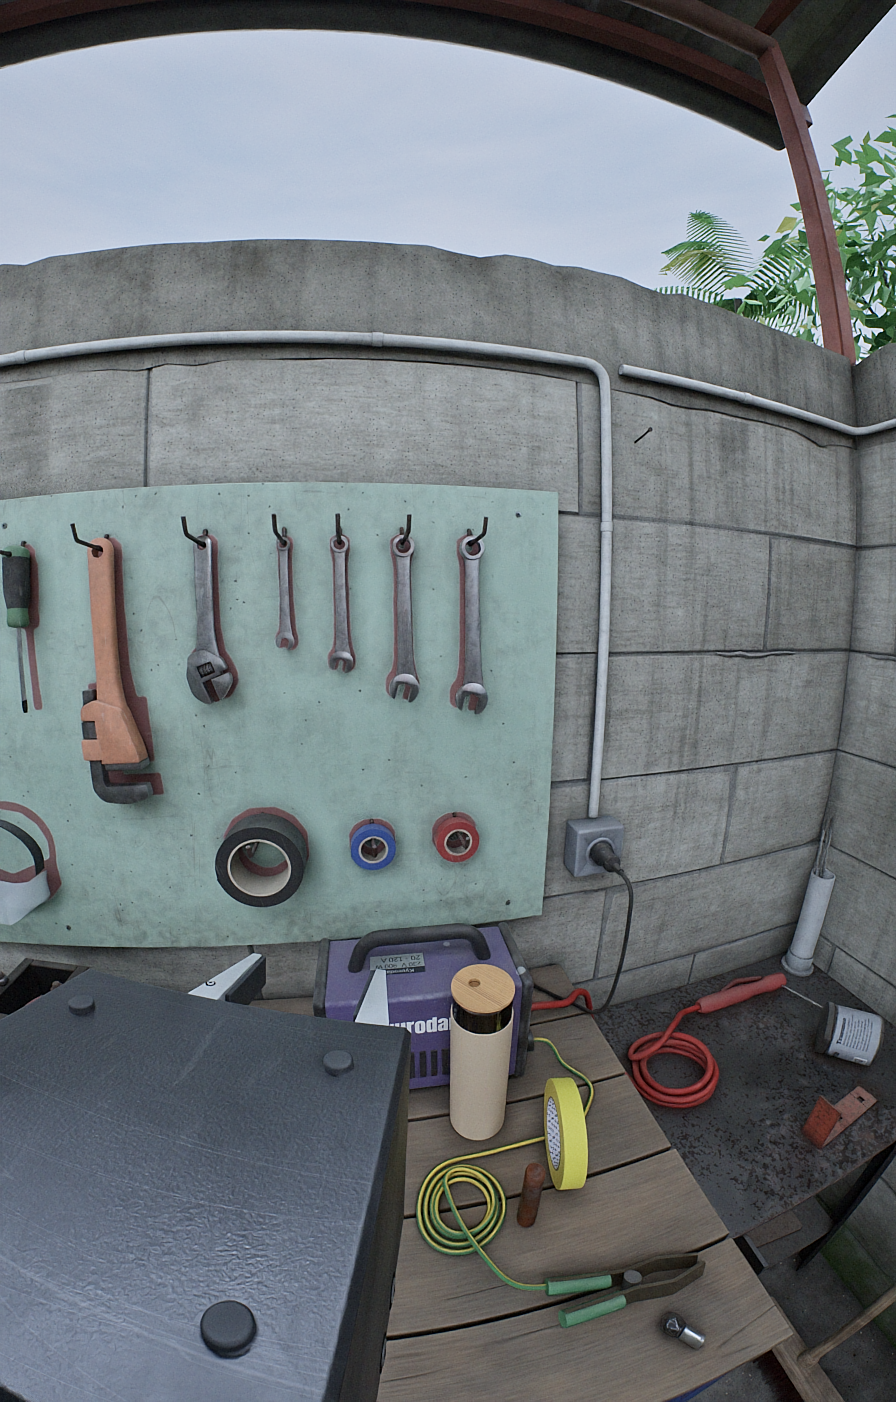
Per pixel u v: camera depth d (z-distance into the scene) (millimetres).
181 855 608
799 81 775
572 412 642
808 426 716
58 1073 64
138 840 594
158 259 502
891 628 724
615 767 749
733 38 611
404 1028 97
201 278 520
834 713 831
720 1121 548
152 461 555
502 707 656
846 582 786
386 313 574
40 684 539
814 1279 569
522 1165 435
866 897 761
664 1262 299
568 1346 239
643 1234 338
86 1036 77
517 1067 548
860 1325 339
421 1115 507
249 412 567
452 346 581
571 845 727
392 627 611
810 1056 626
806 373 701
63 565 522
